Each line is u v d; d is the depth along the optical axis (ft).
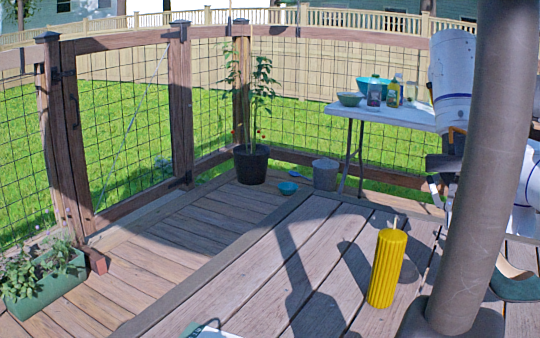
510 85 0.550
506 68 0.544
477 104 0.612
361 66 23.541
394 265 2.042
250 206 8.831
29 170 13.924
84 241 7.011
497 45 0.543
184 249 7.166
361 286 2.366
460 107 2.016
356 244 2.830
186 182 9.360
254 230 3.017
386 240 2.006
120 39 6.787
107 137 18.438
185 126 8.973
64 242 5.819
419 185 8.956
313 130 19.345
